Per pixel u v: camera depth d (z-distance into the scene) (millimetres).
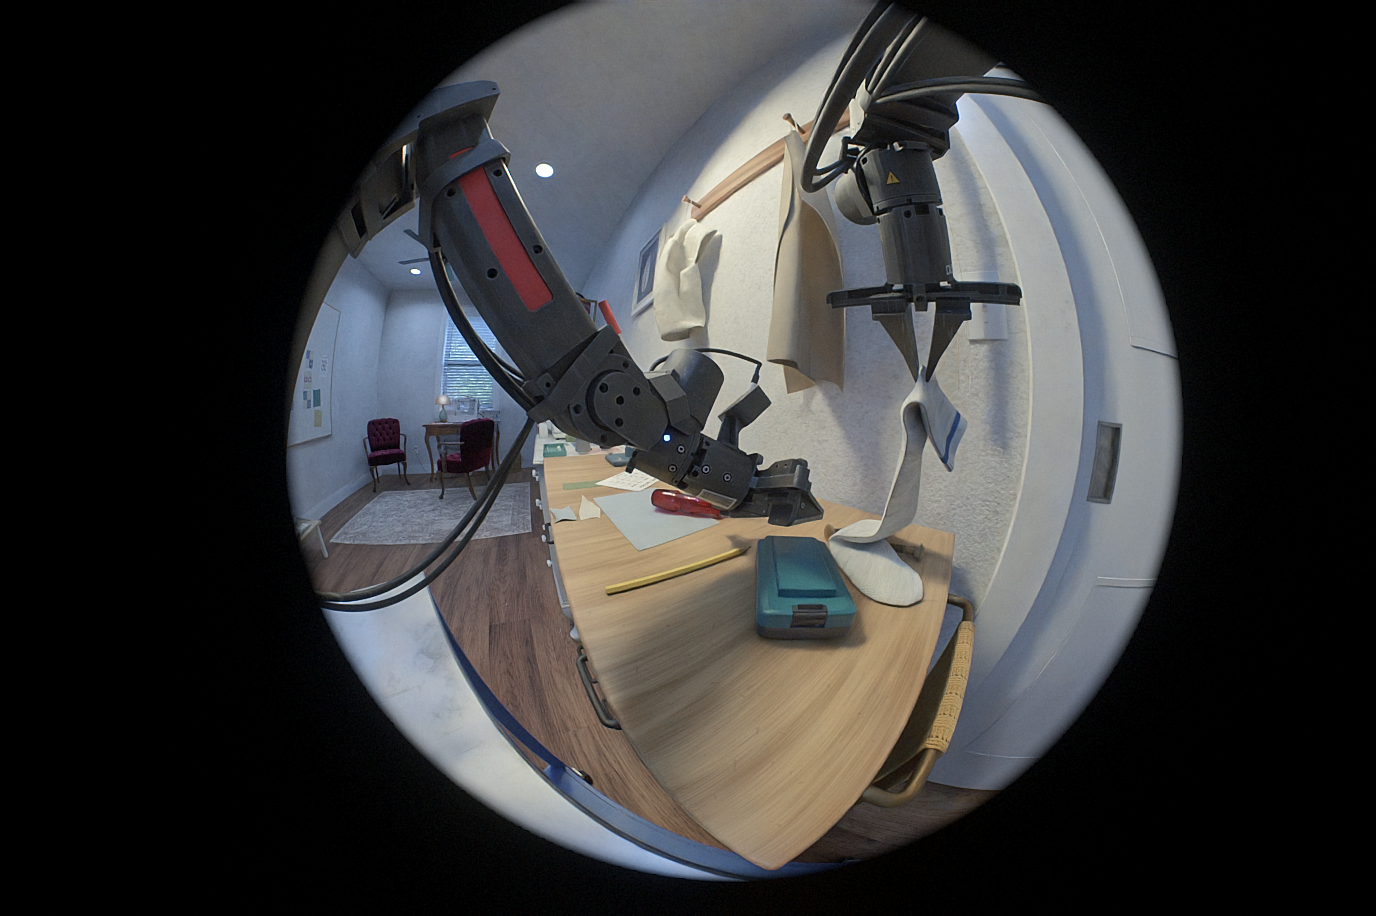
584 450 836
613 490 455
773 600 159
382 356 1426
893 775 70
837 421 463
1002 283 110
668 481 209
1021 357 220
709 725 83
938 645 280
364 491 963
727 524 349
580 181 1219
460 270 79
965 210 232
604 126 789
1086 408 147
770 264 567
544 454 733
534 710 384
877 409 404
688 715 89
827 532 299
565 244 1996
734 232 661
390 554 625
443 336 2155
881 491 399
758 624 152
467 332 113
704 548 282
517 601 879
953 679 107
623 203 1569
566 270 2525
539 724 339
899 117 74
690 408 207
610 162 1107
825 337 454
